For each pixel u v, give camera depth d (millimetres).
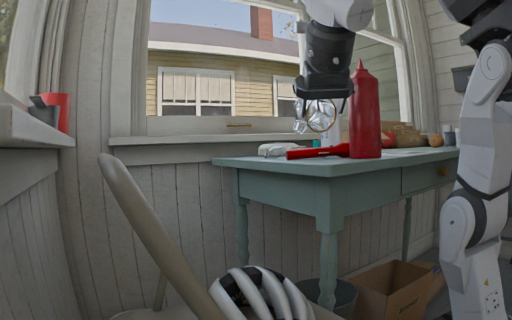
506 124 486
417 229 1781
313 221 1304
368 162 606
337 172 559
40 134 246
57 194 779
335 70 522
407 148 1218
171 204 994
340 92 583
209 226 1062
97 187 868
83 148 846
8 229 275
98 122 871
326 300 632
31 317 273
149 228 205
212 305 225
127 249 910
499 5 406
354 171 583
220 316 228
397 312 924
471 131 542
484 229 501
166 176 987
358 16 425
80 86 837
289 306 418
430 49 1877
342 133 1035
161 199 976
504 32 485
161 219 974
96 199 865
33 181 410
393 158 654
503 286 1066
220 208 1084
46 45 657
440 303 1128
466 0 471
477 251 546
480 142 526
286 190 758
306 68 560
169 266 207
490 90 457
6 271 233
